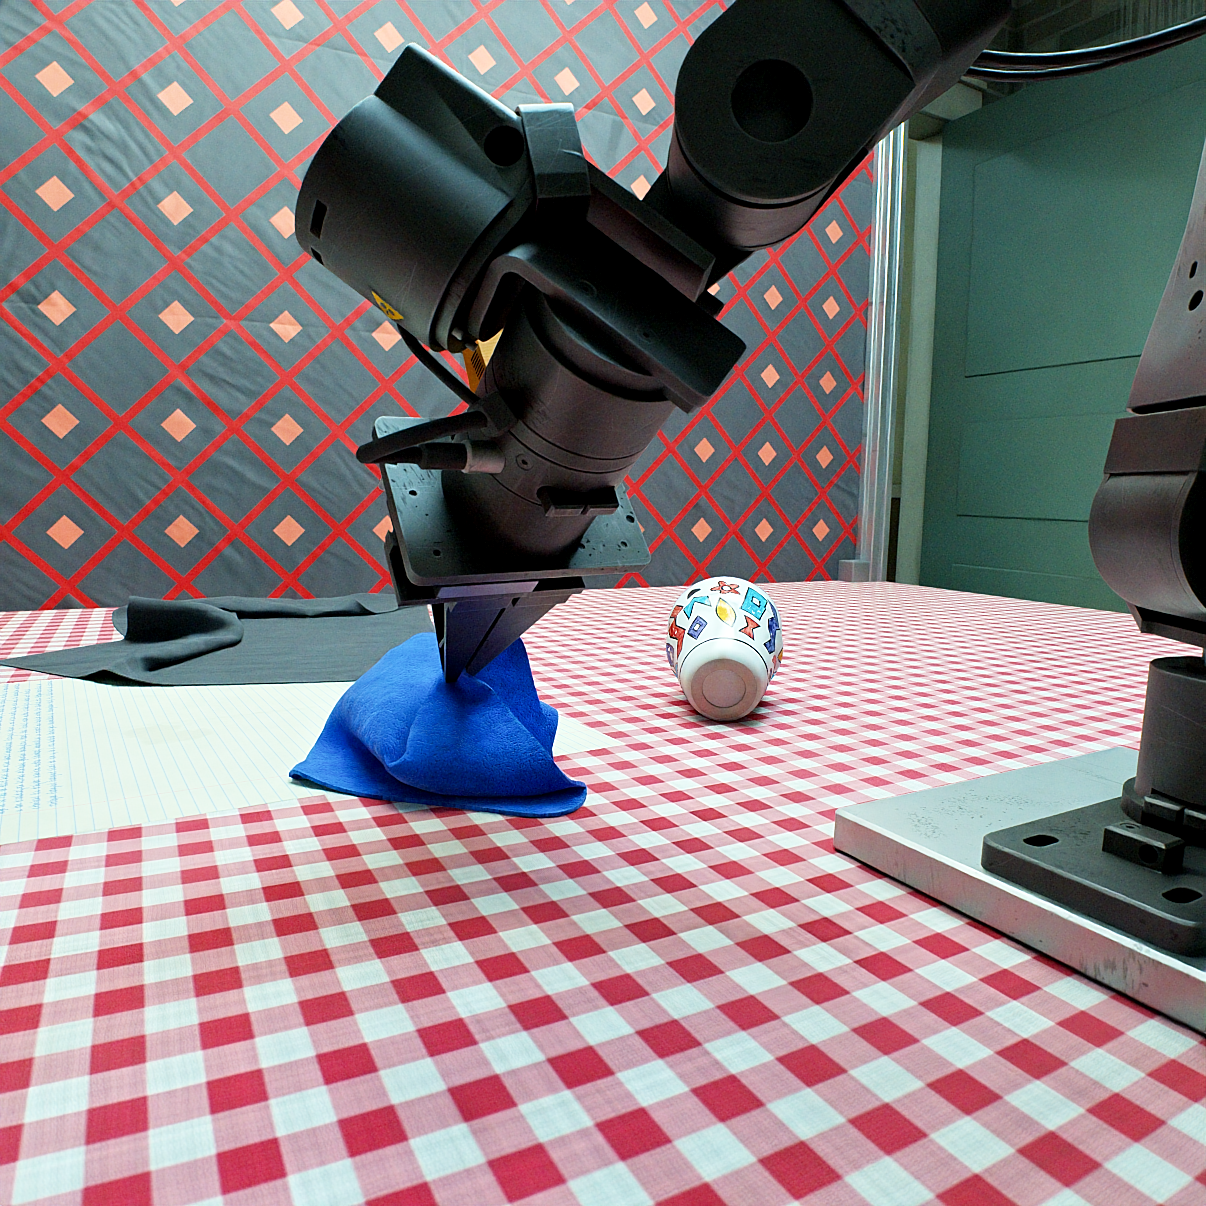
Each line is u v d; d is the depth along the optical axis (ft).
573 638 2.722
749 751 1.545
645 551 1.162
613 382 0.838
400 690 1.334
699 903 0.959
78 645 2.404
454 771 1.231
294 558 3.473
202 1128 0.587
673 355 0.840
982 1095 0.640
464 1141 0.588
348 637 2.622
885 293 4.613
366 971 0.803
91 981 0.762
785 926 0.908
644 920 0.917
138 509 3.179
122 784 1.283
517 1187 0.548
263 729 1.608
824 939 0.881
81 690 1.869
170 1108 0.605
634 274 0.883
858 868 1.056
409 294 0.854
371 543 3.613
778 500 4.602
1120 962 0.770
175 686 1.934
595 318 0.824
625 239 0.930
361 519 3.581
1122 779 1.232
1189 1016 0.713
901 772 1.437
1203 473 0.839
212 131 3.121
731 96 0.835
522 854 1.081
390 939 0.863
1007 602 3.984
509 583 1.074
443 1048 0.692
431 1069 0.665
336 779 1.306
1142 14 6.719
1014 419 7.015
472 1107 0.623
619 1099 0.636
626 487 4.155
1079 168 6.321
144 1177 0.539
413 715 1.307
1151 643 2.856
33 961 0.789
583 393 0.842
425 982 0.788
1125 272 6.053
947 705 1.921
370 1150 0.576
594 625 3.002
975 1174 0.560
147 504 3.191
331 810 1.212
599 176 0.827
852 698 1.974
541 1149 0.583
